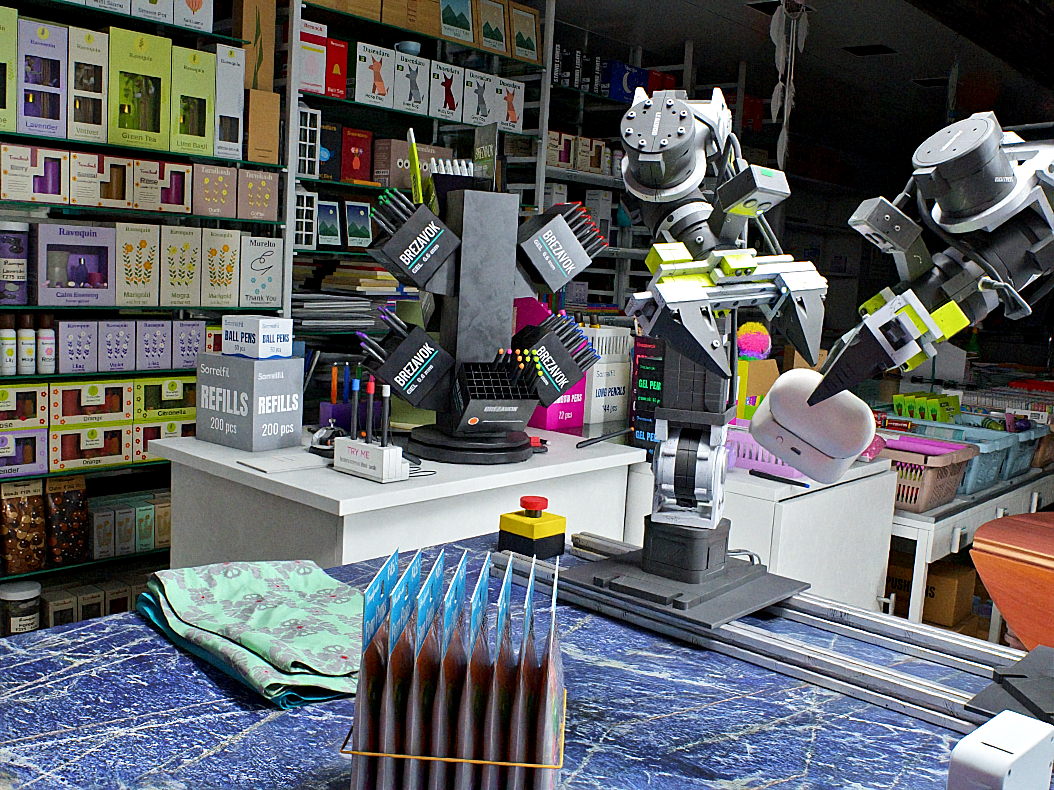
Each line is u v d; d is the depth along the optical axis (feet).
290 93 9.706
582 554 4.765
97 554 8.878
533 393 6.178
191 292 9.237
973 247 2.527
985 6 12.209
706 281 2.817
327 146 10.810
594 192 14.321
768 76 16.759
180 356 9.233
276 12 9.821
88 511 8.883
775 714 3.175
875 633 3.843
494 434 6.487
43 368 8.330
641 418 7.222
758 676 3.473
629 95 13.685
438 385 6.394
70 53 8.146
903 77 16.096
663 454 3.931
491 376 6.168
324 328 10.426
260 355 6.245
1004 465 9.746
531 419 7.836
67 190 8.291
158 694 3.054
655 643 3.731
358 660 3.233
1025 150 2.547
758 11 12.604
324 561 5.529
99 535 8.870
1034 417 10.666
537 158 12.492
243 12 9.416
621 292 15.498
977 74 15.472
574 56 12.767
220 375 6.363
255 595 3.730
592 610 4.053
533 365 6.094
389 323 6.183
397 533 5.694
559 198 13.663
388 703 2.238
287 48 9.735
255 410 6.217
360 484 5.555
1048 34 14.177
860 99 18.299
